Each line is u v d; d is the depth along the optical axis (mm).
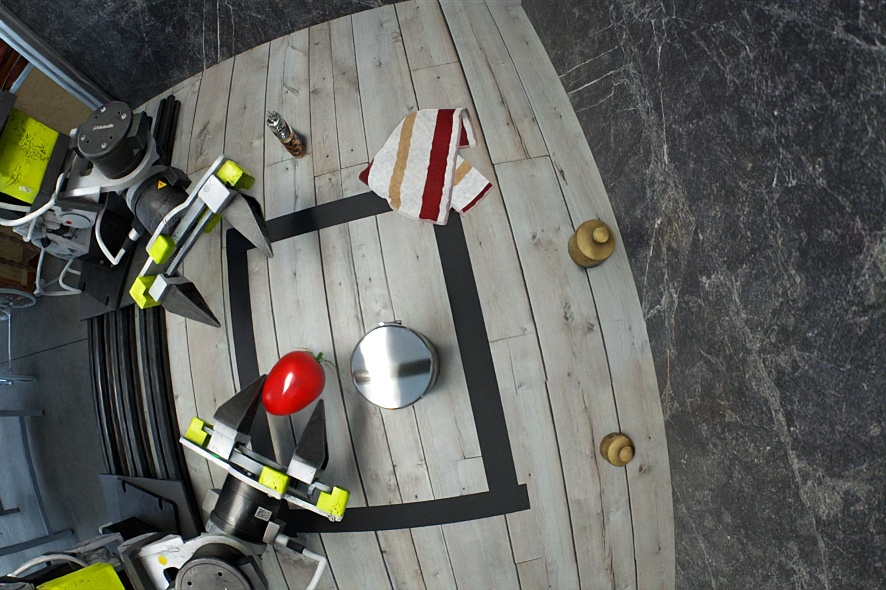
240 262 420
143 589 148
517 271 395
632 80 277
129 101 475
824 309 132
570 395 368
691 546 283
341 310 400
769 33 116
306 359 304
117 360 380
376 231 414
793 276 155
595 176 410
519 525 345
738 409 221
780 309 170
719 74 171
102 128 198
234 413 276
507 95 437
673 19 190
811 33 88
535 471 356
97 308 388
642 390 363
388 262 407
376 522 355
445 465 363
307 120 451
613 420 359
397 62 459
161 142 436
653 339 361
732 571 202
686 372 300
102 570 138
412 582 338
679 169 253
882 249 86
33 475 1045
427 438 370
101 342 396
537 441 362
